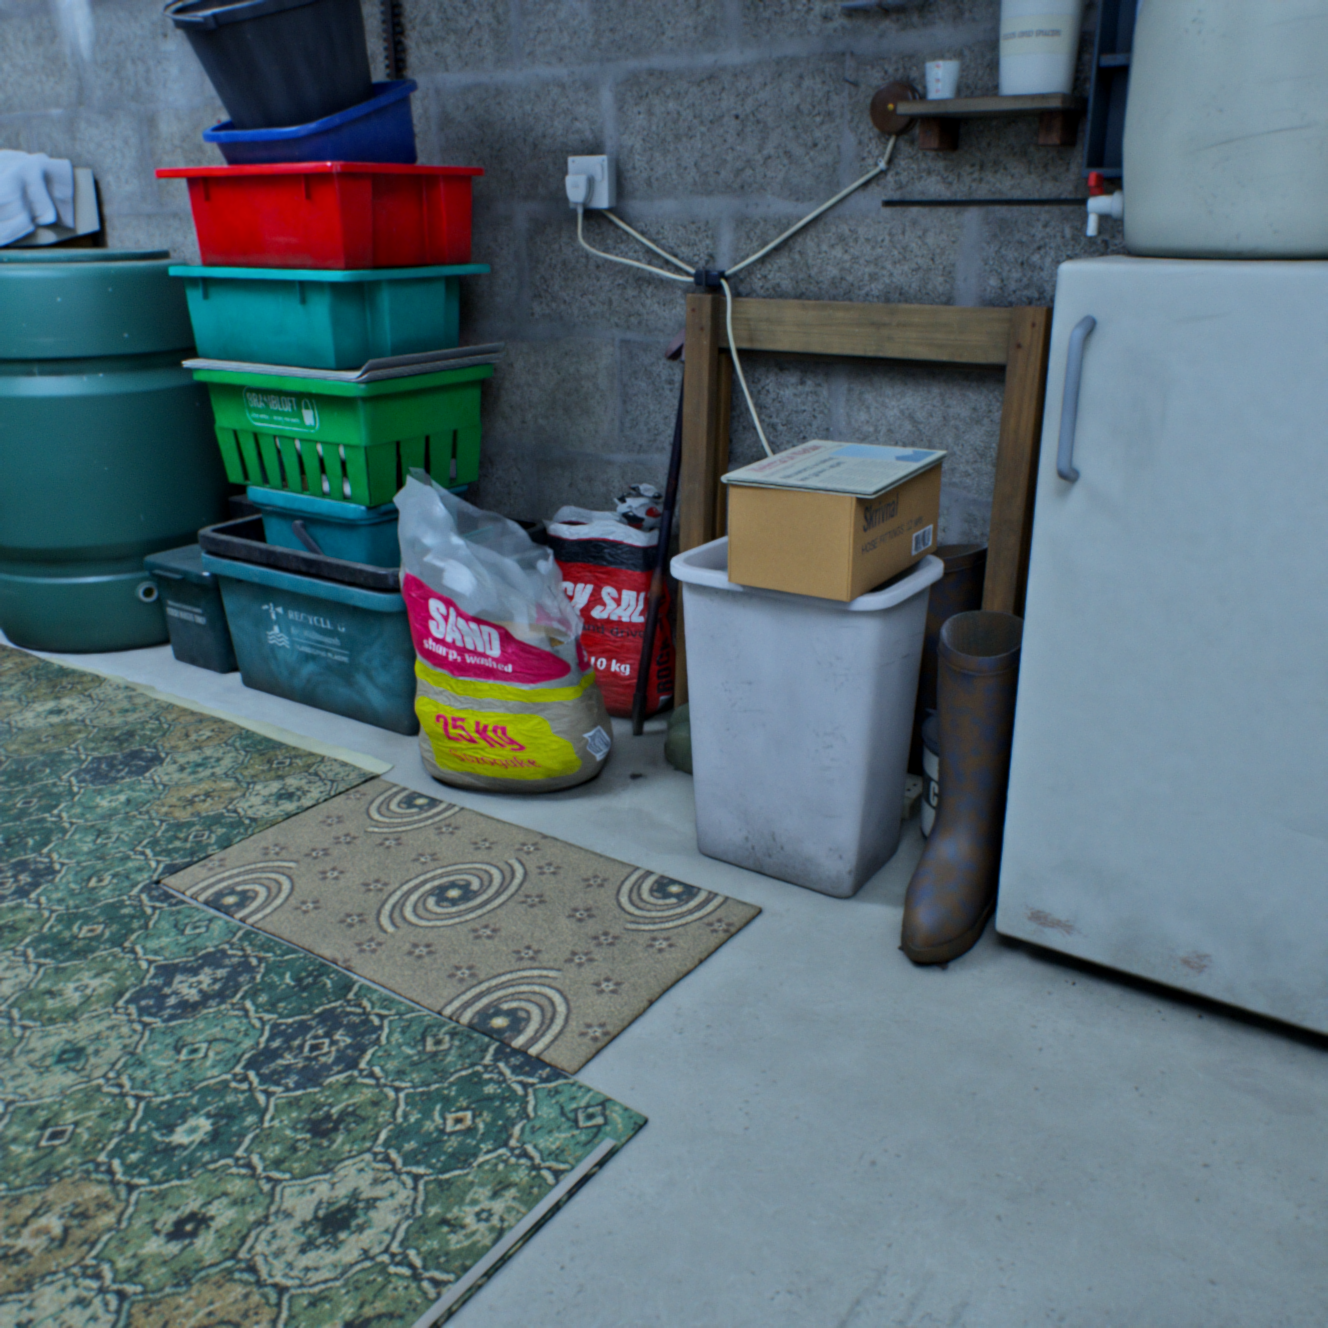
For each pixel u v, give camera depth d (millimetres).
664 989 1513
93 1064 1385
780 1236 1155
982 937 1627
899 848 1855
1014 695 1570
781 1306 1082
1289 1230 1158
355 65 2042
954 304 1924
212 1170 1230
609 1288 1101
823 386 2088
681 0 2036
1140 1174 1226
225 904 1704
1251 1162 1241
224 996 1503
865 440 2072
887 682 1637
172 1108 1316
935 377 1973
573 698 1999
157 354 2578
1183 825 1392
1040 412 1831
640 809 1981
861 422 2067
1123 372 1293
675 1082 1360
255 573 2300
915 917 1561
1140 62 1319
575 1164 1236
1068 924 1507
